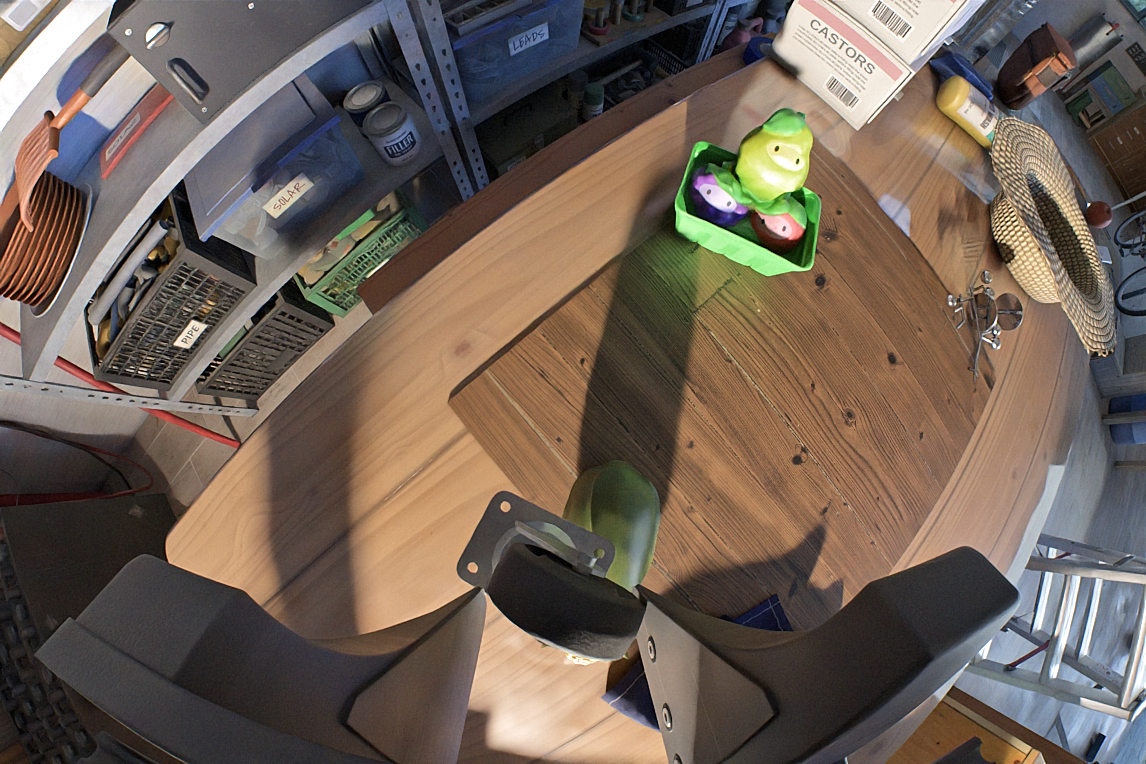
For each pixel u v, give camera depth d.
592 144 0.712
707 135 0.323
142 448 0.940
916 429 0.273
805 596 0.245
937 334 0.291
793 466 0.265
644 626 0.102
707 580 0.248
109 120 0.358
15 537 0.280
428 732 0.056
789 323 0.287
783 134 0.203
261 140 0.540
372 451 0.261
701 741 0.054
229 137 0.544
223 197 0.516
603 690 0.231
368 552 0.247
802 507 0.259
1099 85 1.310
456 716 0.074
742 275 0.293
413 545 0.250
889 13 0.210
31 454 0.506
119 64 0.214
